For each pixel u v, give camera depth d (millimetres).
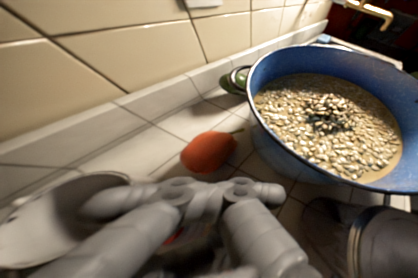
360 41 3487
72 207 172
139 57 212
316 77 348
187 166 202
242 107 362
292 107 263
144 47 209
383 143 248
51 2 130
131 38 191
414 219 123
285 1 420
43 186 195
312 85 325
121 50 191
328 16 889
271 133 120
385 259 101
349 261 105
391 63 801
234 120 331
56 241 147
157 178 227
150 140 263
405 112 284
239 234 54
